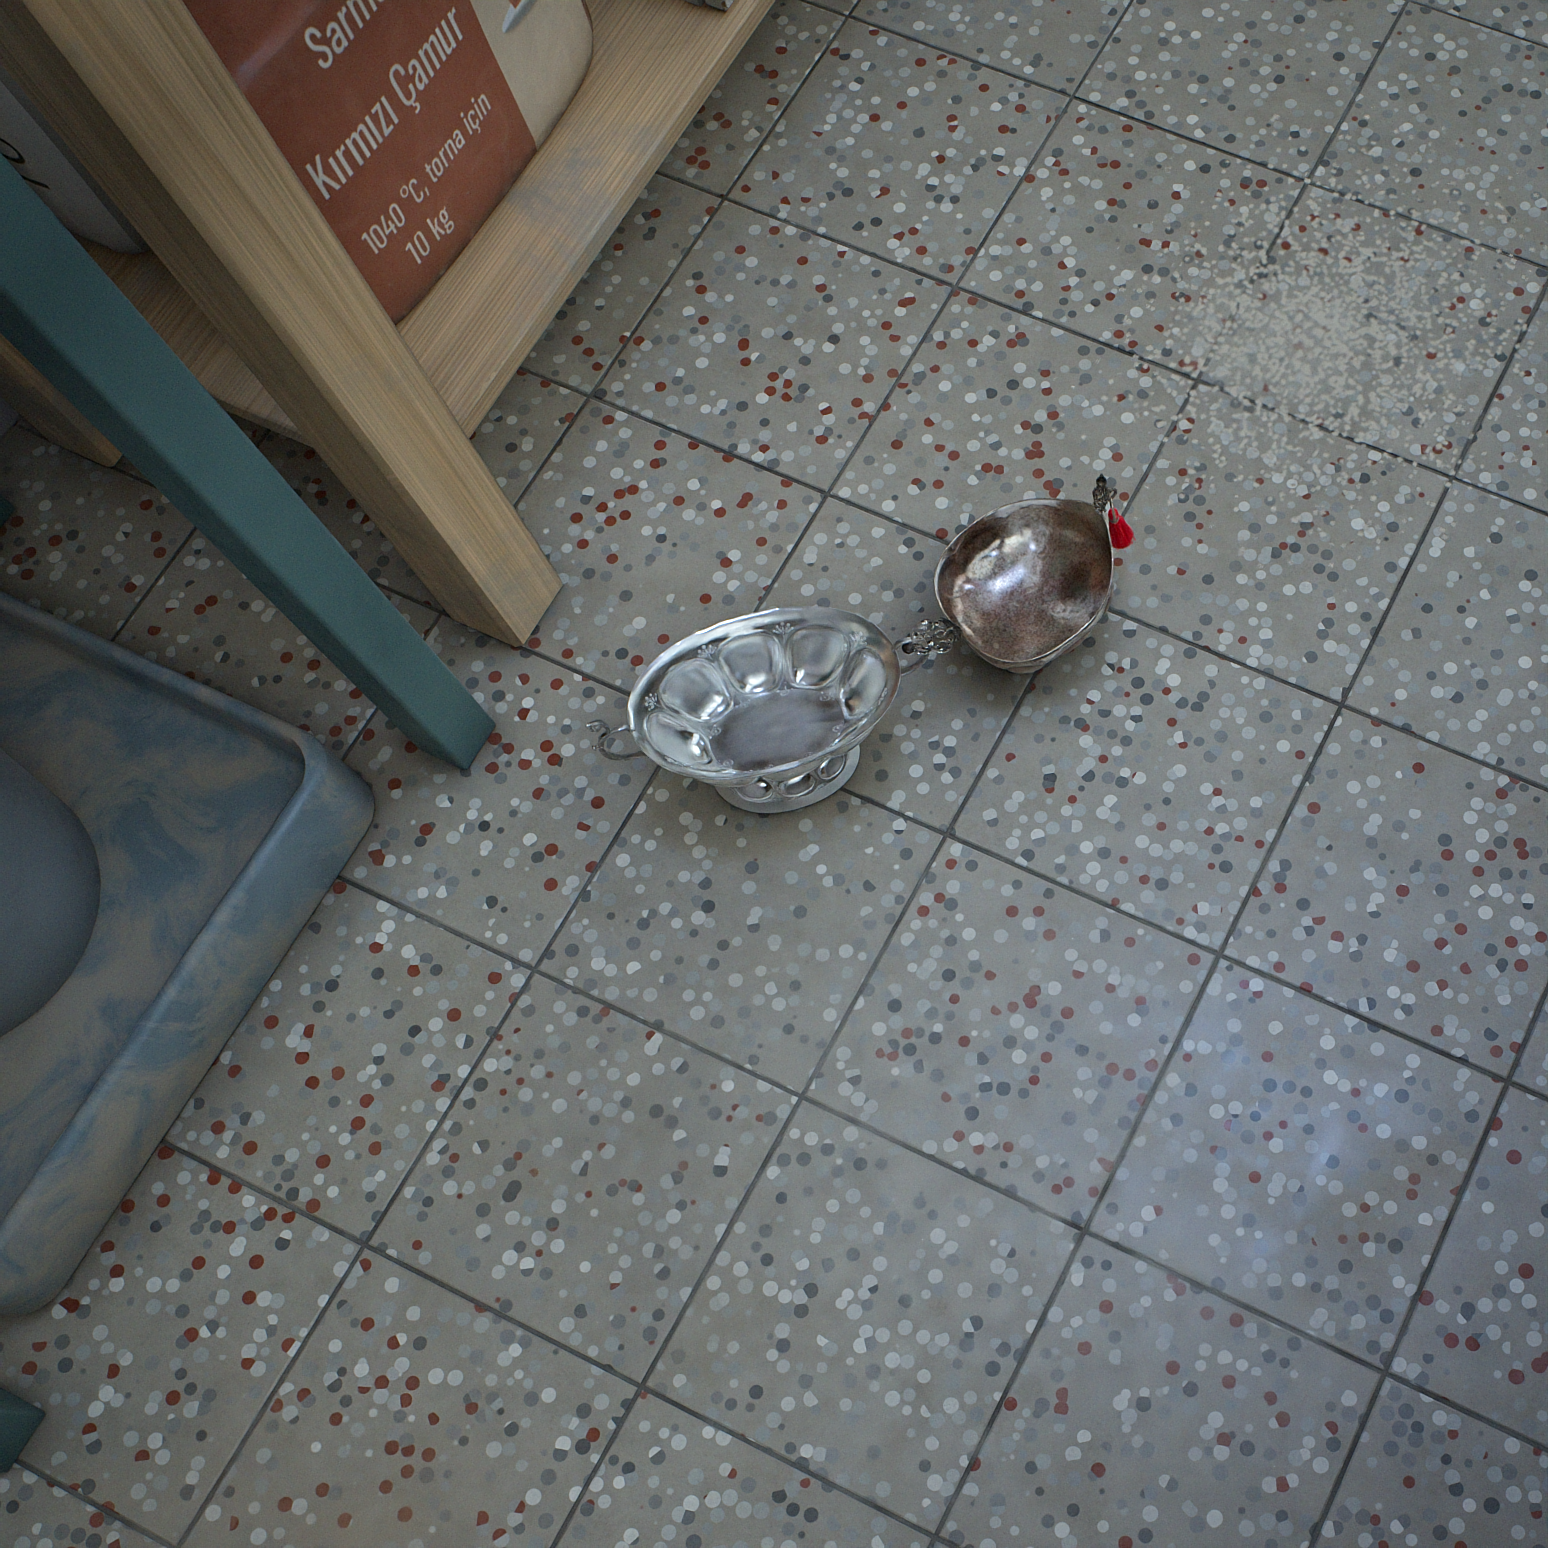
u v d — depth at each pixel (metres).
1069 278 1.111
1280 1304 0.899
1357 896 0.971
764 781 0.972
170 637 1.040
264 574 0.794
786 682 0.977
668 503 1.063
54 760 0.975
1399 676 1.015
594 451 1.077
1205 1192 0.919
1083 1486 0.872
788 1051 0.949
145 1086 0.903
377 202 0.870
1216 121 1.150
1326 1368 0.889
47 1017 0.926
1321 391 1.080
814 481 1.066
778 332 1.103
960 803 0.995
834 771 0.986
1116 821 0.989
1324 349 1.088
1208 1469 0.874
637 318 1.109
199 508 0.739
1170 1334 0.896
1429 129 1.144
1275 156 1.139
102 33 0.605
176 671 1.033
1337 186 1.131
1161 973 0.959
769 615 0.949
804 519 1.058
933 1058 0.946
